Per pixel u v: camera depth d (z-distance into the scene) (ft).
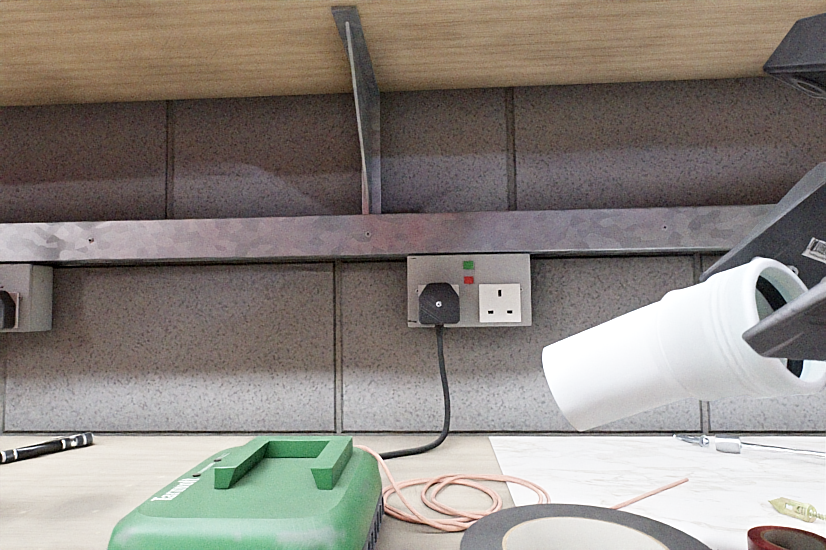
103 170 2.341
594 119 2.223
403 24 1.734
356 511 0.977
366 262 2.244
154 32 1.761
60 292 2.318
